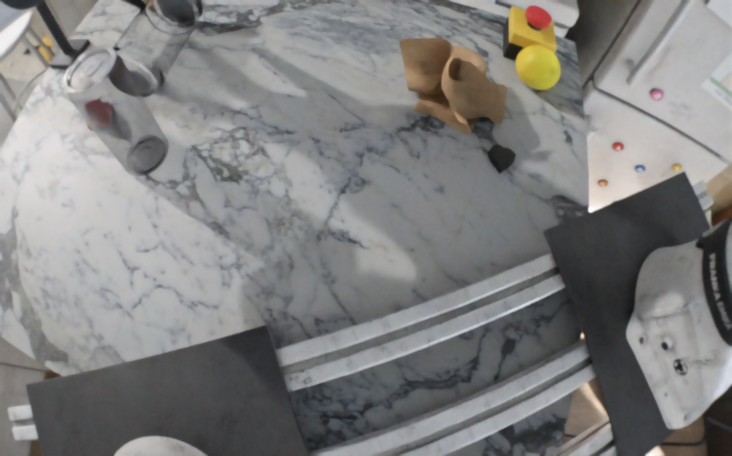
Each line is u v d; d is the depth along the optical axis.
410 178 0.480
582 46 0.922
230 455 0.330
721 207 1.271
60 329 0.407
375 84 0.527
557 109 0.526
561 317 0.425
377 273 0.441
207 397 0.349
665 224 0.417
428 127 0.505
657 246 0.407
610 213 0.420
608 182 1.130
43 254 0.438
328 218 0.461
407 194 0.473
